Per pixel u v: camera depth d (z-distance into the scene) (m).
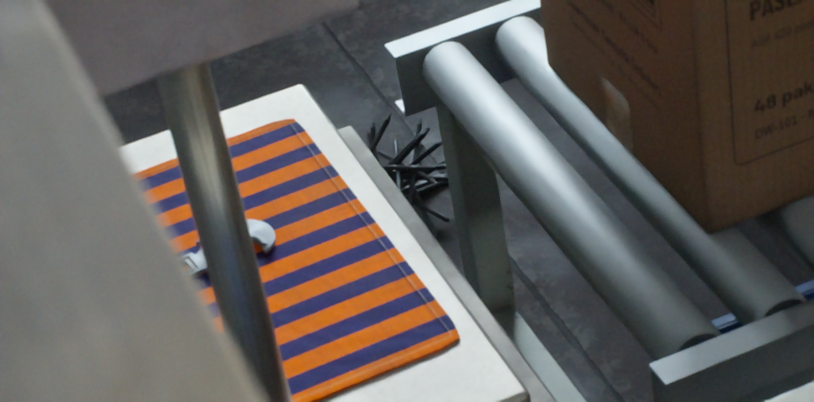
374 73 3.000
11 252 0.356
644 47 1.583
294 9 1.156
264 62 3.069
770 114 1.555
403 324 1.562
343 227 1.673
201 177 1.206
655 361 1.624
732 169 1.569
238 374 0.321
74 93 0.396
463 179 1.980
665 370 1.488
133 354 0.329
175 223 1.712
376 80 2.984
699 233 1.608
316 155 1.762
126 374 0.325
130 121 2.992
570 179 1.687
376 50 3.050
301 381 1.526
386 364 1.527
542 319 2.497
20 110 0.393
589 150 1.752
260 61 3.073
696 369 1.484
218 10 1.137
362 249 1.645
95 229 0.358
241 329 1.280
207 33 1.142
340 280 1.617
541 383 1.637
